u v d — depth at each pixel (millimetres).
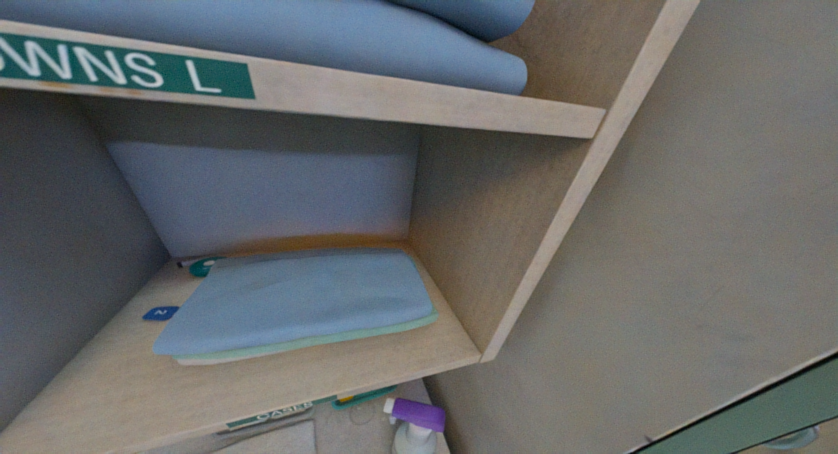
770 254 129
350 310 265
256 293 277
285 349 252
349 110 102
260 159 367
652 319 180
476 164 269
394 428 518
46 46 70
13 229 210
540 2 176
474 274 293
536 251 201
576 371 243
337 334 261
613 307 205
